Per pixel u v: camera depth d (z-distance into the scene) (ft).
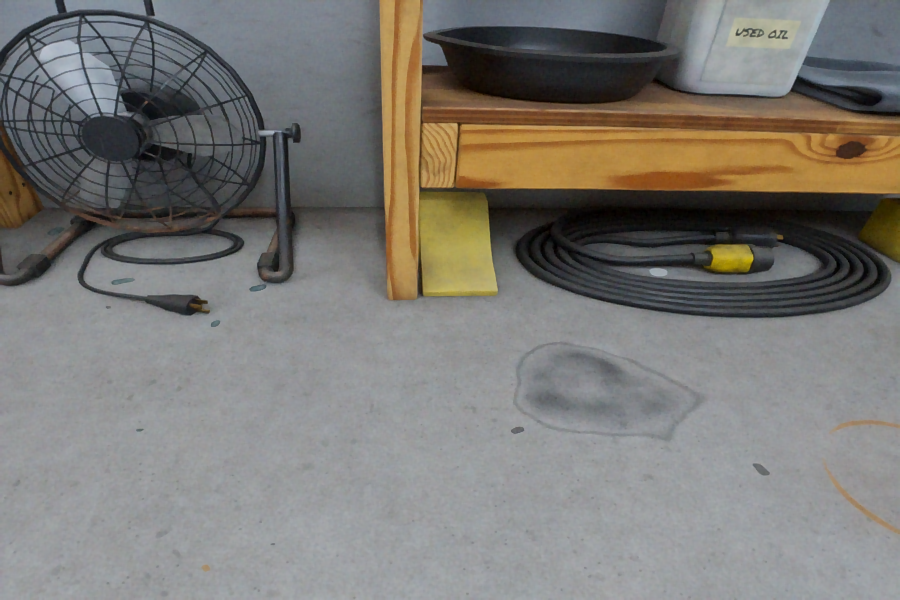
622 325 2.323
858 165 2.123
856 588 1.346
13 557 1.325
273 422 1.765
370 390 1.915
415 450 1.691
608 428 1.804
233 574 1.323
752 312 2.382
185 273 2.543
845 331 2.351
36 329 2.129
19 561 1.317
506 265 2.735
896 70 2.623
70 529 1.402
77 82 2.164
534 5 2.595
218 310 2.296
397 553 1.392
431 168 1.994
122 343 2.079
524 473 1.631
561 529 1.472
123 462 1.598
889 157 2.108
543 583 1.338
